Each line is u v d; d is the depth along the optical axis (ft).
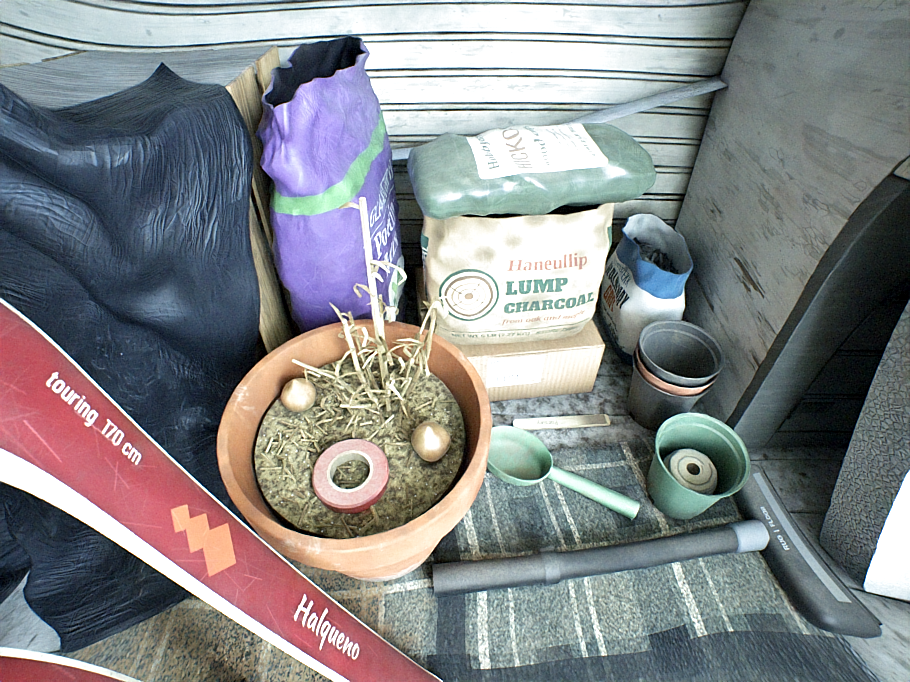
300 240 1.772
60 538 1.882
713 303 2.473
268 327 2.193
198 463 2.286
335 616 1.226
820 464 2.286
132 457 0.800
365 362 1.582
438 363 1.841
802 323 1.790
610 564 1.868
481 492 2.208
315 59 2.048
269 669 1.707
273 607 1.024
